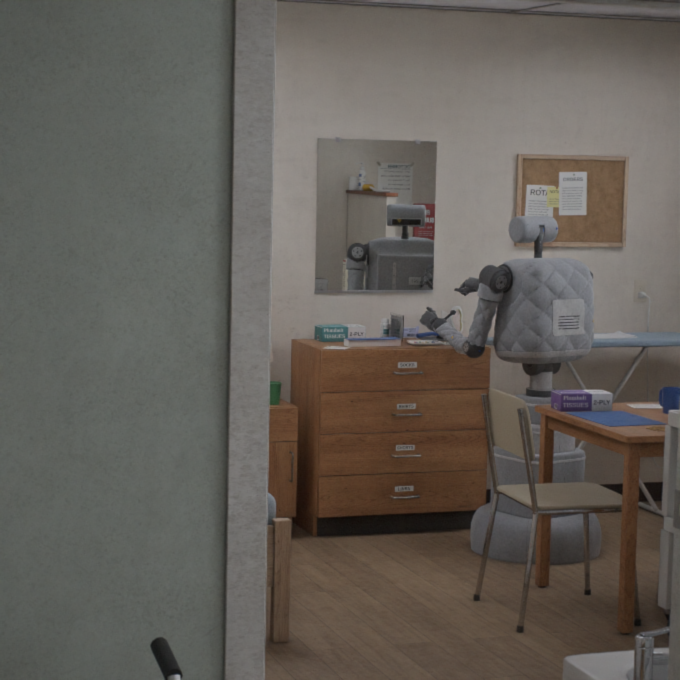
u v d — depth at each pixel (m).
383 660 5.906
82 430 3.048
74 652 3.087
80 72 2.980
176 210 3.060
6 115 2.948
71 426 3.041
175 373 3.091
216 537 3.149
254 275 3.104
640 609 6.659
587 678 4.248
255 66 3.064
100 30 2.983
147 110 3.024
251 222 3.092
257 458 3.143
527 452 6.261
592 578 7.140
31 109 2.960
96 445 3.059
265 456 3.148
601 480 8.703
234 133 3.065
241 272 3.096
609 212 8.539
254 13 3.053
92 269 3.023
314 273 8.098
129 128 3.018
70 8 2.963
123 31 2.996
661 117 8.593
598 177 8.499
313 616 6.452
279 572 6.063
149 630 3.127
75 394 3.037
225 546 3.157
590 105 8.461
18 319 2.991
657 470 8.801
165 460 3.103
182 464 3.114
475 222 8.332
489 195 8.341
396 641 6.142
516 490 6.591
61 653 3.079
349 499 7.772
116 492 3.080
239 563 3.154
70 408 3.037
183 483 3.118
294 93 7.974
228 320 3.112
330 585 6.925
